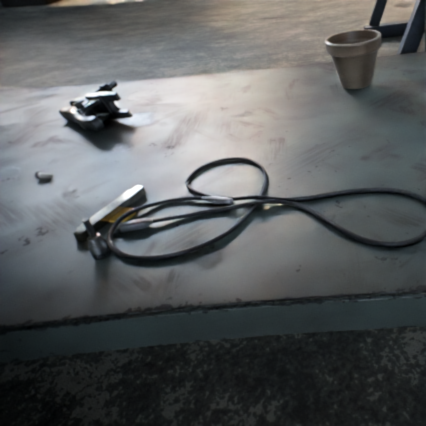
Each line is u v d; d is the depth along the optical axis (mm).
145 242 545
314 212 546
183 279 480
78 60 2131
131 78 1810
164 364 617
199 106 930
